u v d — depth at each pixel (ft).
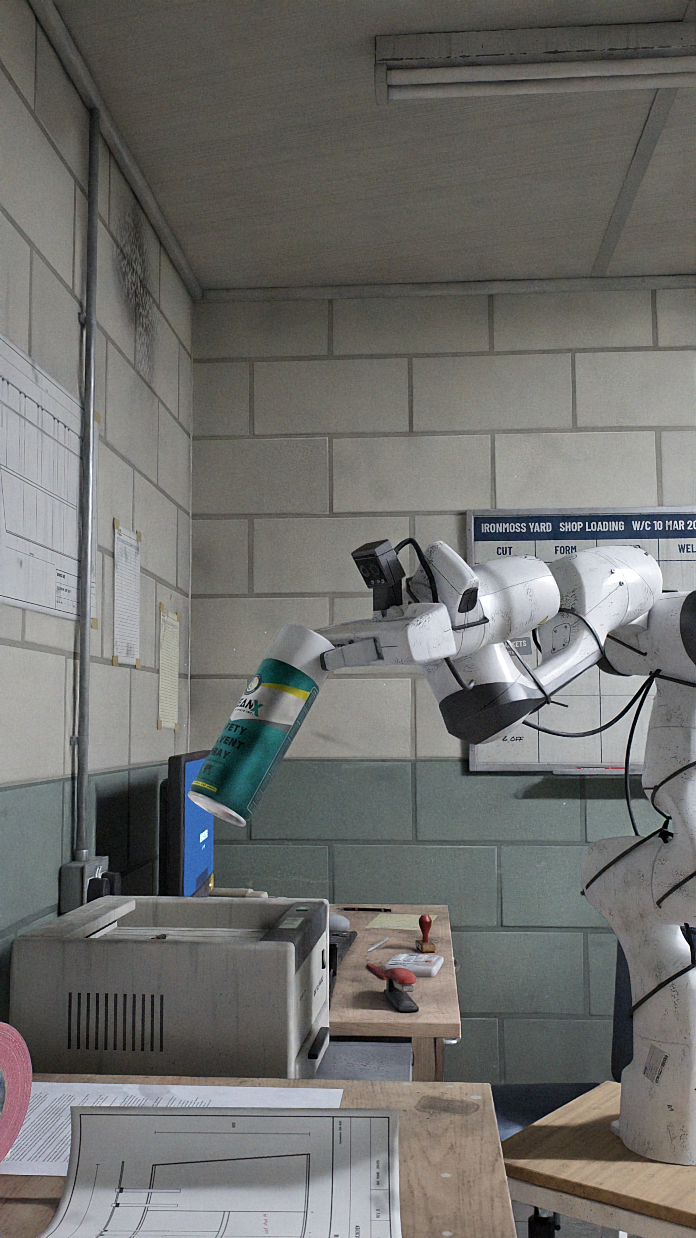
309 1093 4.238
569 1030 9.766
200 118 7.559
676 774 4.829
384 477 10.319
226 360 10.536
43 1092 4.257
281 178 8.393
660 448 10.157
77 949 4.757
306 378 10.458
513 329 10.351
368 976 7.095
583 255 9.787
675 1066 4.628
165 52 6.816
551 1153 4.673
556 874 9.887
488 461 10.262
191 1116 3.360
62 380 6.733
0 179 5.772
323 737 10.150
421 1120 3.955
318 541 10.314
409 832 10.020
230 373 10.513
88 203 7.161
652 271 10.137
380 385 10.400
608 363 10.259
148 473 8.793
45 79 6.478
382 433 10.362
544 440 10.238
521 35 6.571
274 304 10.545
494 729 4.031
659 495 10.121
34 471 6.202
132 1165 3.335
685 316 10.240
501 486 10.228
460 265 9.995
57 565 6.575
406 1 6.339
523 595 3.878
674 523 10.037
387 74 6.643
